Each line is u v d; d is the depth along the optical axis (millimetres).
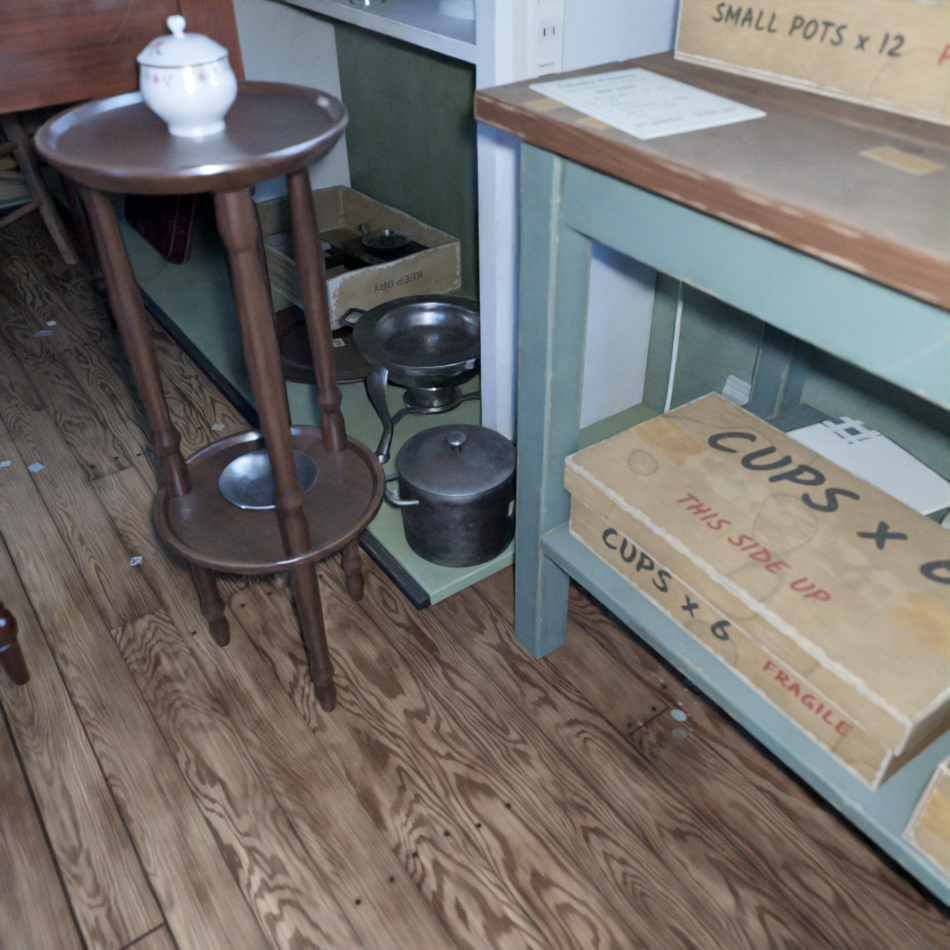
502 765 920
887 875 821
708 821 867
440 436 1123
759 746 933
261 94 759
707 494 800
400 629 1072
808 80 661
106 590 1133
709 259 595
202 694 999
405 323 1353
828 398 1116
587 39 1009
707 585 735
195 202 1782
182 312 1697
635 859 837
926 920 788
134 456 1363
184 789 904
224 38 780
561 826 865
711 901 805
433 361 1212
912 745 659
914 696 620
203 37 648
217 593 1008
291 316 1643
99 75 740
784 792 890
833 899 804
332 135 652
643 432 879
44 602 1118
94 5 713
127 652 1050
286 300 1730
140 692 1003
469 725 960
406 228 1805
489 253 1101
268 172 620
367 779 910
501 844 851
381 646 1051
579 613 1088
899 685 627
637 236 644
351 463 948
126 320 782
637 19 1036
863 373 1060
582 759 924
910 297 486
